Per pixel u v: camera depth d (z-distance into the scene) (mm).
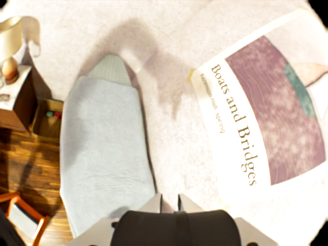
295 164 142
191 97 446
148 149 612
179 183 428
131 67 803
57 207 646
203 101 401
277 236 93
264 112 236
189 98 453
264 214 168
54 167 799
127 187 397
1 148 399
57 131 937
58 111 992
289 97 174
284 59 171
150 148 600
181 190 414
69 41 468
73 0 247
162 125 554
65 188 258
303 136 135
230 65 324
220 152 328
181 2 389
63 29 378
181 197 136
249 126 269
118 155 430
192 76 451
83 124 383
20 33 164
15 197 312
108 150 412
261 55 233
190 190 384
